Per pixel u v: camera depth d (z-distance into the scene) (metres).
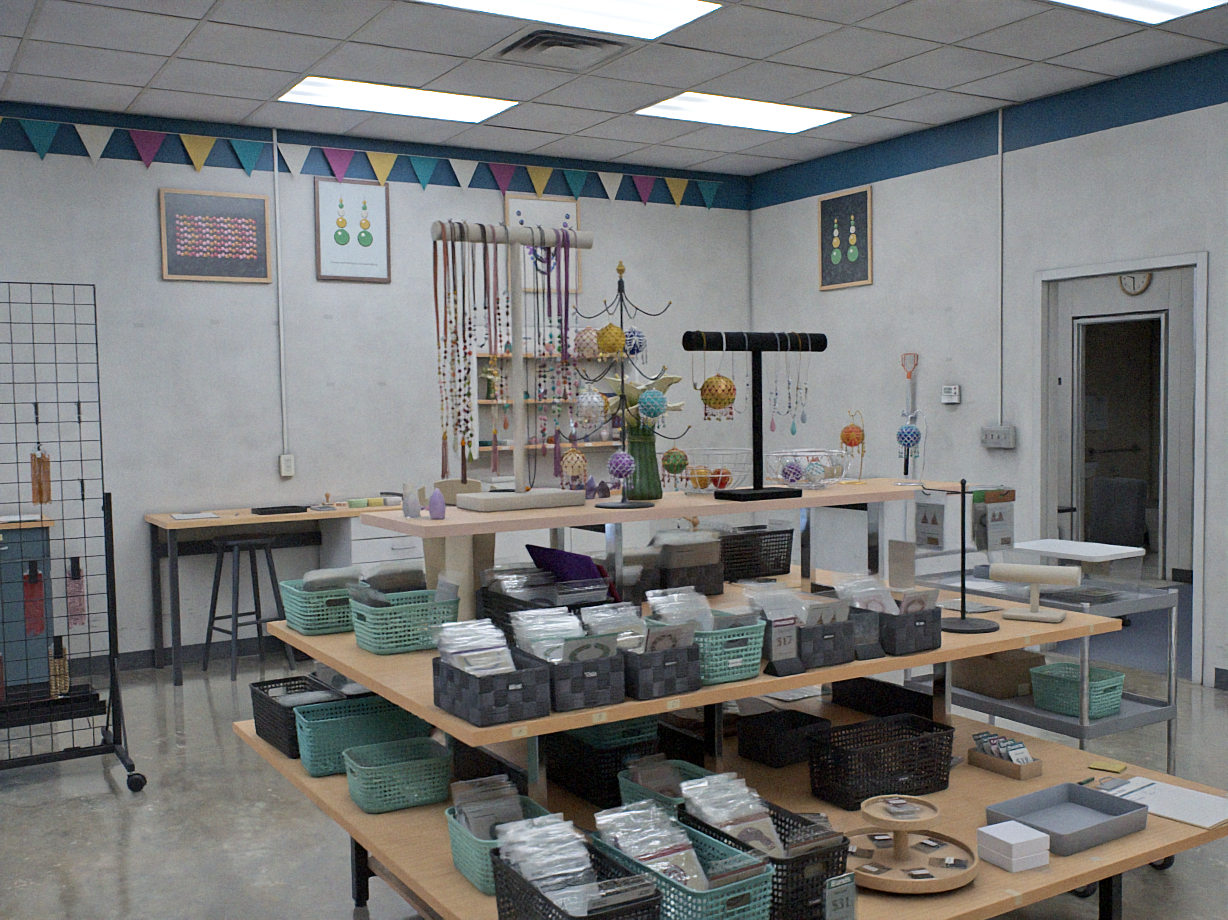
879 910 2.255
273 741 3.388
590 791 2.865
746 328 8.830
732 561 3.869
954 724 3.504
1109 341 10.983
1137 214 6.126
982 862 2.475
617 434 8.150
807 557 3.586
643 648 2.370
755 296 8.790
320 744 3.108
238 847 3.998
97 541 6.591
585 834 2.410
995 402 6.957
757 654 2.572
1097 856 2.496
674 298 8.489
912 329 7.484
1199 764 4.697
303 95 6.279
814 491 3.331
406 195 7.426
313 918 3.437
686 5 4.940
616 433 8.160
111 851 3.982
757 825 2.357
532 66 5.785
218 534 6.926
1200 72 5.803
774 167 8.470
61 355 6.457
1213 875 3.628
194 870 3.807
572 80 6.047
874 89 6.339
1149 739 5.043
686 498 3.177
